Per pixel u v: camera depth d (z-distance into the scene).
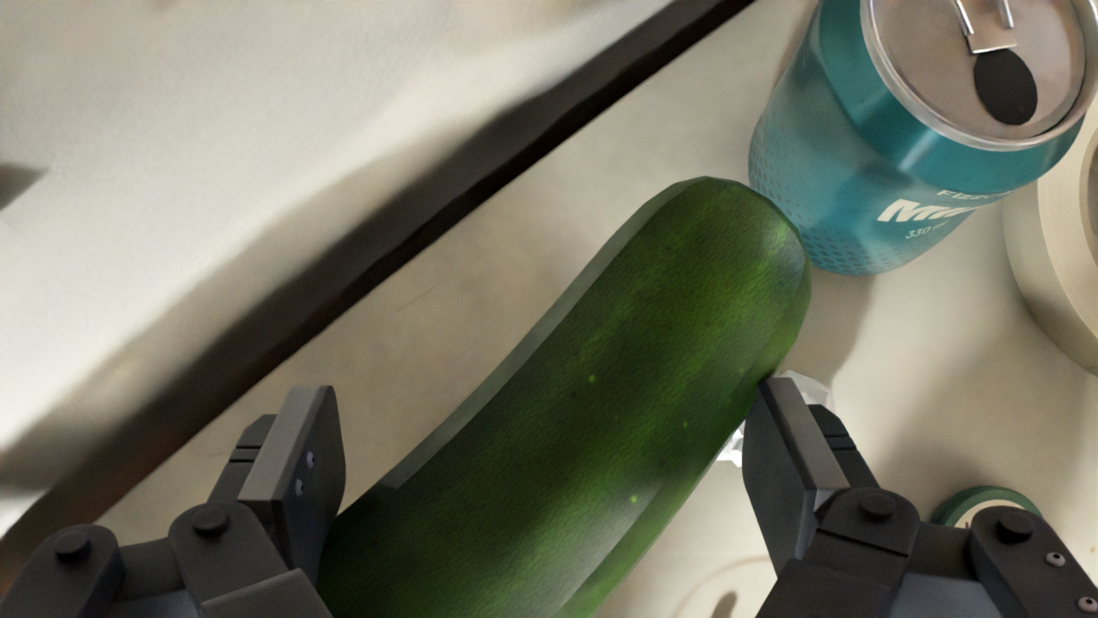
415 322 0.273
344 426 0.269
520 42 0.255
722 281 0.144
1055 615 0.095
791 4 0.286
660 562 0.266
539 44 0.265
